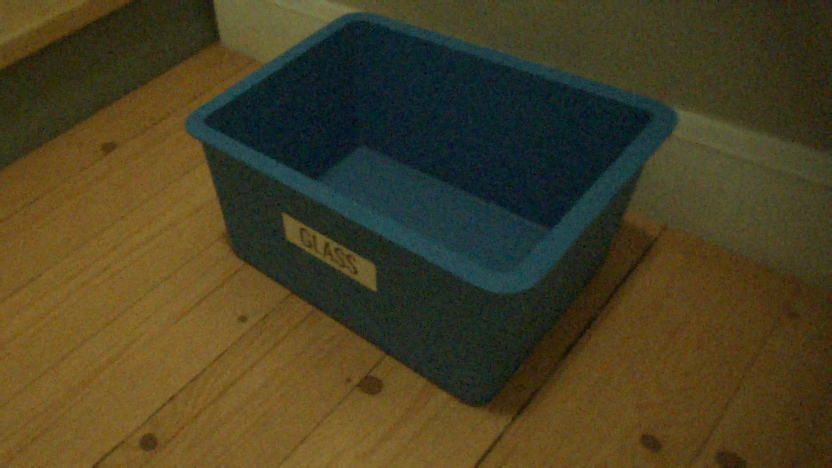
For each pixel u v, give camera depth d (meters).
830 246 0.676
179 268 0.845
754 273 0.730
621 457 0.609
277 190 0.666
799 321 0.682
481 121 0.780
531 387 0.669
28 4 0.998
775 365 0.652
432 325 0.615
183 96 1.123
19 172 1.031
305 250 0.702
